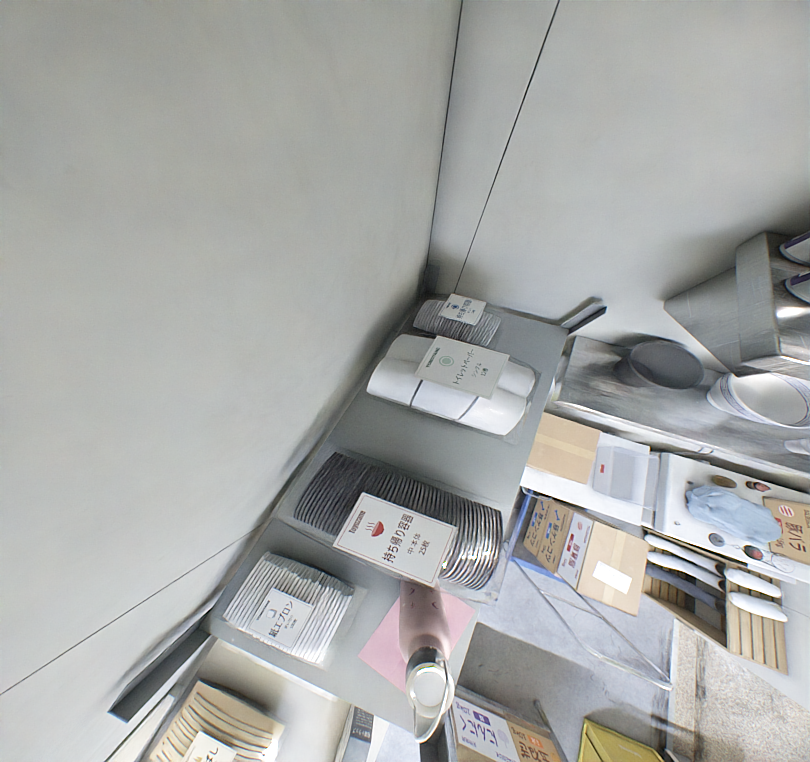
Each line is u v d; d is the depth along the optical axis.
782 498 1.161
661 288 0.436
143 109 0.091
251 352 0.202
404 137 0.246
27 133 0.073
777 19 0.186
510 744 1.185
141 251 0.110
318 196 0.185
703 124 0.245
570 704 1.435
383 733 0.438
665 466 1.240
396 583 0.384
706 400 0.569
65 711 0.215
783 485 1.384
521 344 0.574
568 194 0.341
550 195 0.350
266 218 0.156
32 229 0.082
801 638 1.176
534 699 1.443
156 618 0.274
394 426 0.489
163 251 0.117
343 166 0.192
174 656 0.318
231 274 0.153
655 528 1.142
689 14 0.194
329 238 0.219
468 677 1.479
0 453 0.101
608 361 0.611
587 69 0.235
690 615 1.483
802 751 1.367
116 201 0.096
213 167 0.118
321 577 0.364
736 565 1.332
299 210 0.175
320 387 0.367
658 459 1.295
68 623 0.173
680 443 1.249
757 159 0.256
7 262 0.081
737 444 0.527
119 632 0.228
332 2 0.129
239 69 0.109
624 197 0.324
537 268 0.480
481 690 1.456
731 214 0.306
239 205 0.137
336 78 0.152
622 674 1.490
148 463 0.167
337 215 0.214
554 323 0.630
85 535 0.152
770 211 0.291
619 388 0.580
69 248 0.091
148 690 0.279
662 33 0.206
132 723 0.357
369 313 0.398
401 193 0.297
